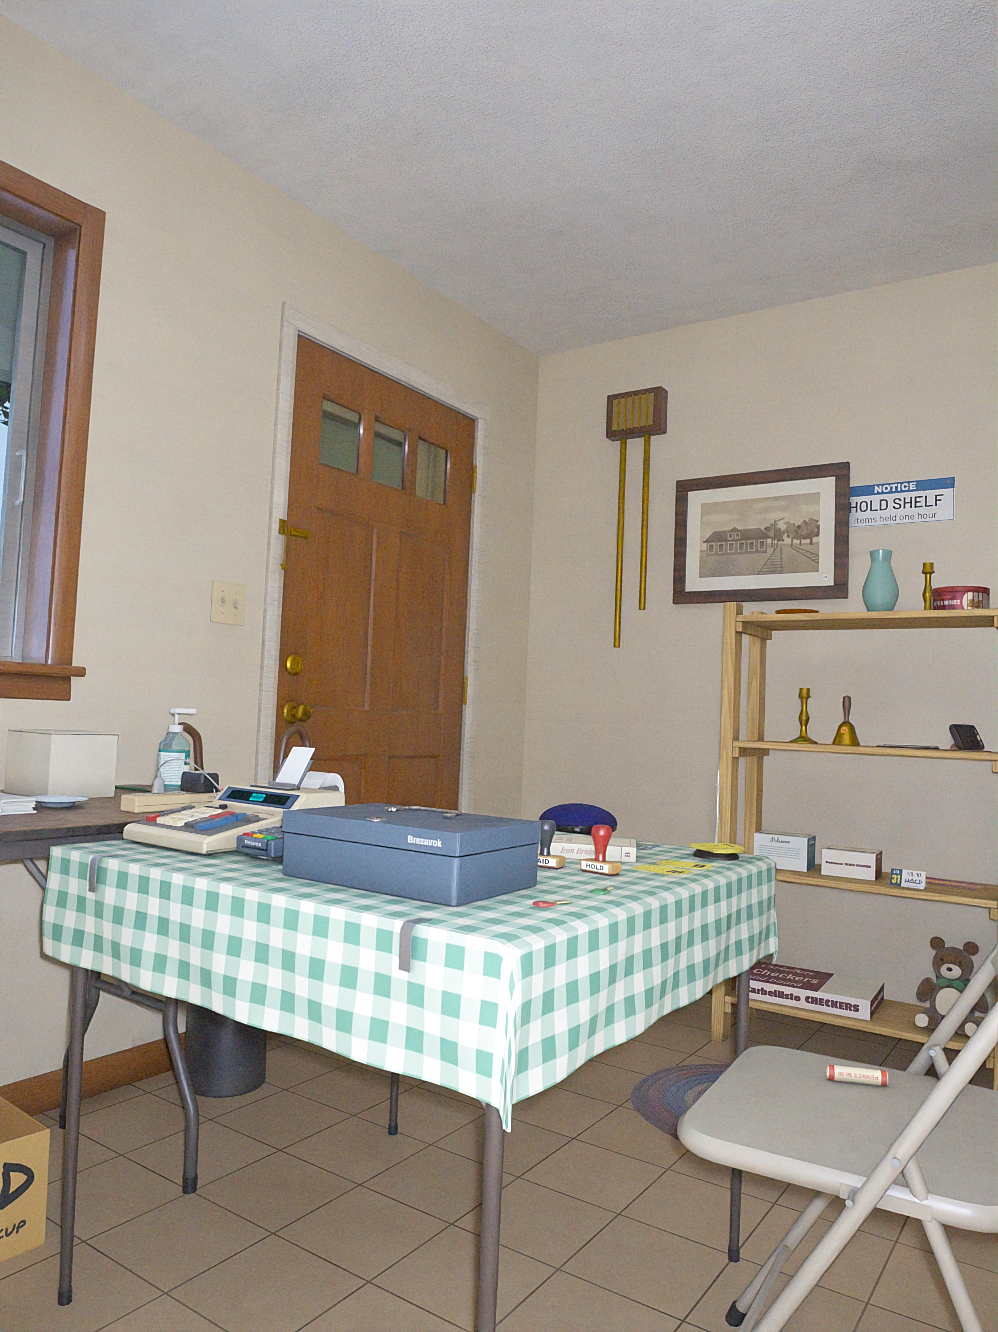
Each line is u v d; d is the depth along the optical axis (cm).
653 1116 220.1
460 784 341.8
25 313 217.2
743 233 281.3
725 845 165.2
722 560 332.8
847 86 213.2
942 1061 129.9
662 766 342.6
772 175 250.3
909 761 294.9
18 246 215.5
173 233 238.2
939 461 295.9
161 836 146.6
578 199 266.8
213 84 222.1
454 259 305.8
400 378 311.6
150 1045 232.1
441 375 331.7
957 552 291.1
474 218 279.7
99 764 193.4
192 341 243.4
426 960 101.8
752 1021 296.7
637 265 304.6
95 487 220.7
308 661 280.4
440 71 214.8
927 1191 97.6
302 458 276.5
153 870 130.0
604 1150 203.1
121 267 225.8
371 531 303.3
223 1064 222.1
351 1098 225.1
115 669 225.3
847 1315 147.2
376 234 291.5
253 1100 221.2
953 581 291.2
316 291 280.6
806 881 265.2
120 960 132.1
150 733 233.5
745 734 325.8
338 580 289.8
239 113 233.0
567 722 366.5
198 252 244.7
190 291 242.7
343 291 290.2
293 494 273.6
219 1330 137.8
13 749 192.5
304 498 277.3
